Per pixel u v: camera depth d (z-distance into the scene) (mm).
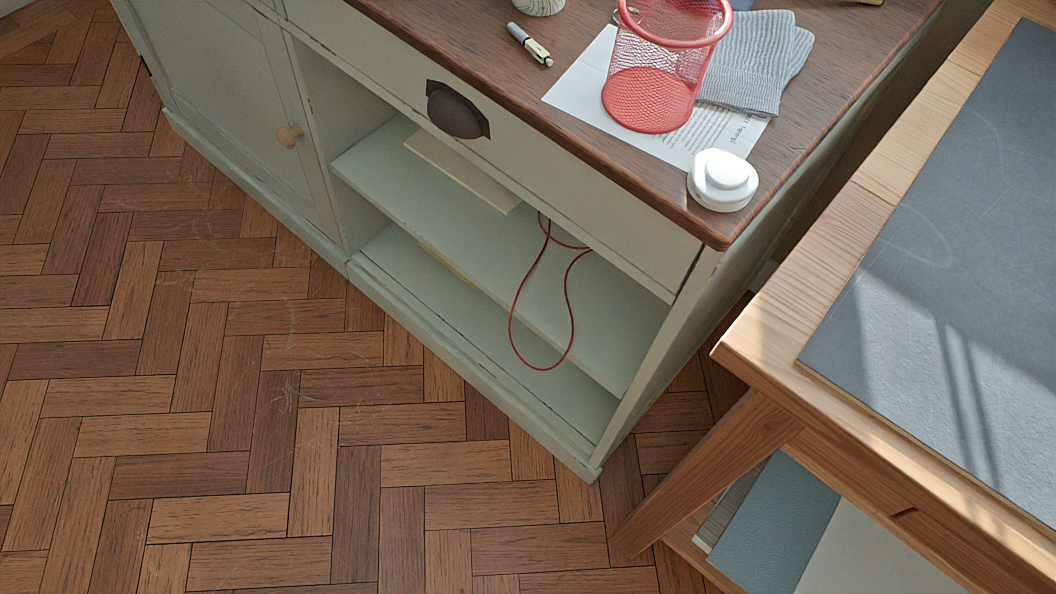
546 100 592
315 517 1128
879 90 848
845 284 504
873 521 938
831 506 951
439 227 988
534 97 594
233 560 1089
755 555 915
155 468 1157
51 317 1289
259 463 1168
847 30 657
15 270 1337
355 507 1139
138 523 1111
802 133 586
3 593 1052
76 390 1220
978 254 522
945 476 440
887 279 507
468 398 1243
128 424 1193
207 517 1121
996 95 611
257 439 1189
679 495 795
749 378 489
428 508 1142
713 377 1282
